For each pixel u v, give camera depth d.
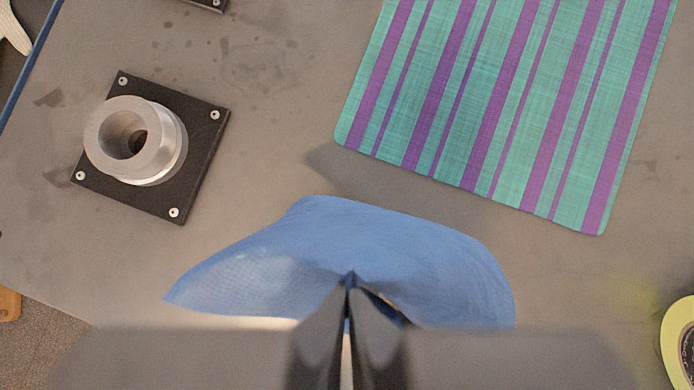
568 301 0.372
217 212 0.400
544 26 0.402
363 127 0.400
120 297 0.395
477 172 0.389
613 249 0.375
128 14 0.430
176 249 0.398
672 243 0.373
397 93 0.402
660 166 0.382
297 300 0.165
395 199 0.392
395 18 0.411
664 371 0.361
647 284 0.370
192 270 0.163
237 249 0.157
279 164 0.402
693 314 0.324
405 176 0.394
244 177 0.402
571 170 0.384
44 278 0.402
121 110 0.363
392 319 0.193
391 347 0.075
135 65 0.423
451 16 0.408
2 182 0.416
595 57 0.395
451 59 0.403
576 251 0.377
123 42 0.426
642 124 0.387
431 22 0.409
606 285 0.372
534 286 0.375
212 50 0.420
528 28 0.402
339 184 0.396
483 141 0.392
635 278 0.371
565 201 0.381
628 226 0.377
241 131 0.408
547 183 0.384
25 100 0.425
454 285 0.180
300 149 0.403
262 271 0.152
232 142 0.407
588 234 0.377
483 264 0.232
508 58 0.400
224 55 0.419
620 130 0.386
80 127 0.418
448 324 0.190
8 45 0.524
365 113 0.401
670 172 0.380
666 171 0.381
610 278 0.372
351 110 0.403
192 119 0.402
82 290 0.398
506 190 0.385
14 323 1.262
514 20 0.404
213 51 0.420
